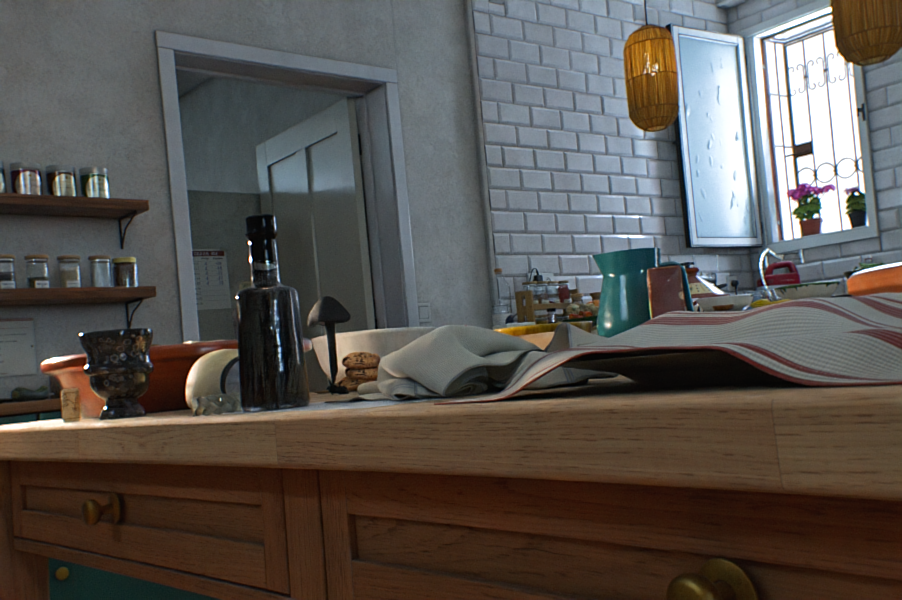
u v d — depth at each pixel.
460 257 4.248
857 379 0.481
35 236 3.114
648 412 0.508
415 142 4.156
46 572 1.546
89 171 3.121
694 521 0.545
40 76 3.180
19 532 1.497
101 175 3.134
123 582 2.744
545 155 4.596
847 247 5.112
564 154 4.685
